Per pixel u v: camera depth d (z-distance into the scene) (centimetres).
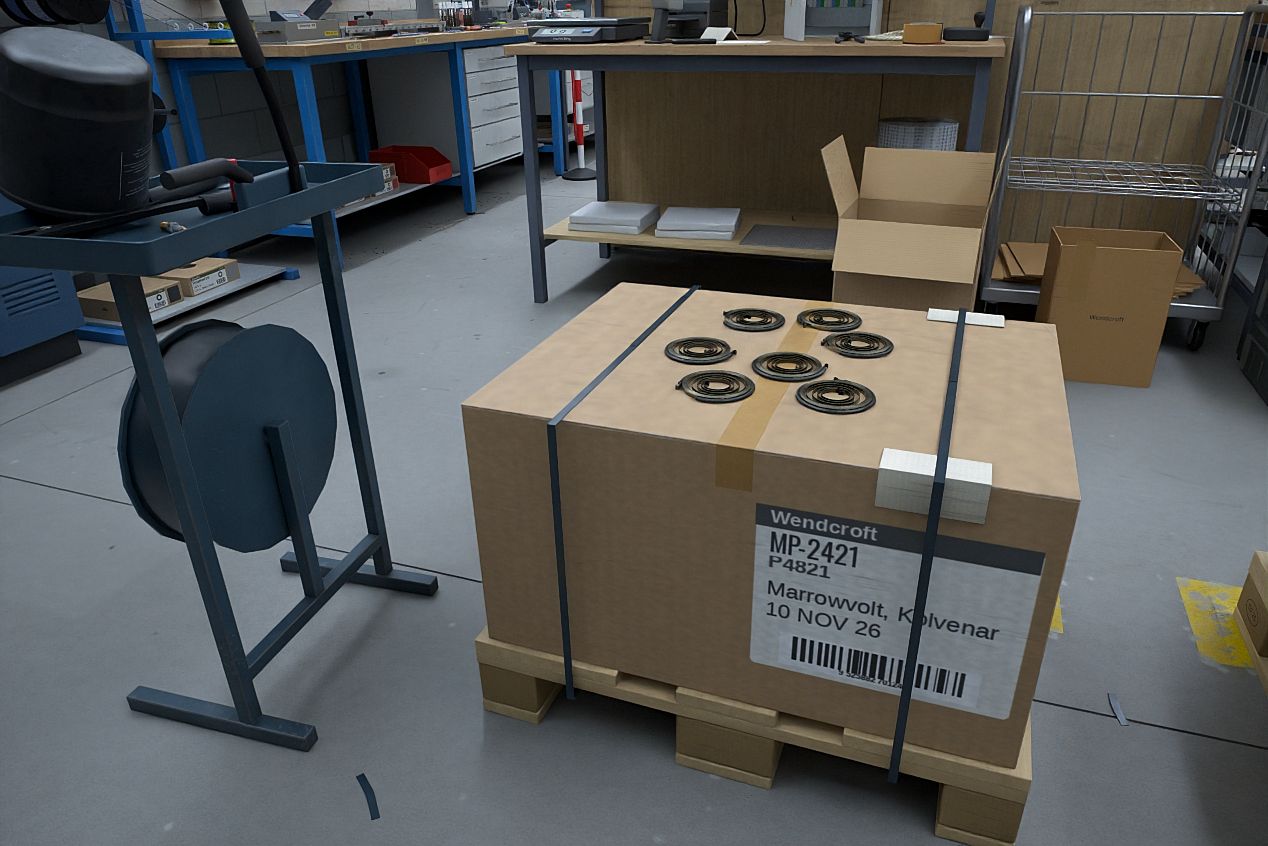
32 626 160.2
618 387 120.3
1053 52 299.9
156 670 149.2
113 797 125.0
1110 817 119.1
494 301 329.8
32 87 103.4
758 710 119.4
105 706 141.5
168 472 114.2
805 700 116.5
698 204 366.2
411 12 505.1
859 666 111.0
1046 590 97.3
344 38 360.5
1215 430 223.6
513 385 121.5
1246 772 125.4
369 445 157.3
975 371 123.2
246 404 129.7
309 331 303.5
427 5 517.9
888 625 106.8
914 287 238.7
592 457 112.2
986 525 96.7
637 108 357.8
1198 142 296.4
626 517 114.3
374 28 380.0
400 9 495.3
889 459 99.5
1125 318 241.8
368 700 142.2
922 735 112.0
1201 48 285.0
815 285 341.1
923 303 239.5
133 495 124.0
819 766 128.4
